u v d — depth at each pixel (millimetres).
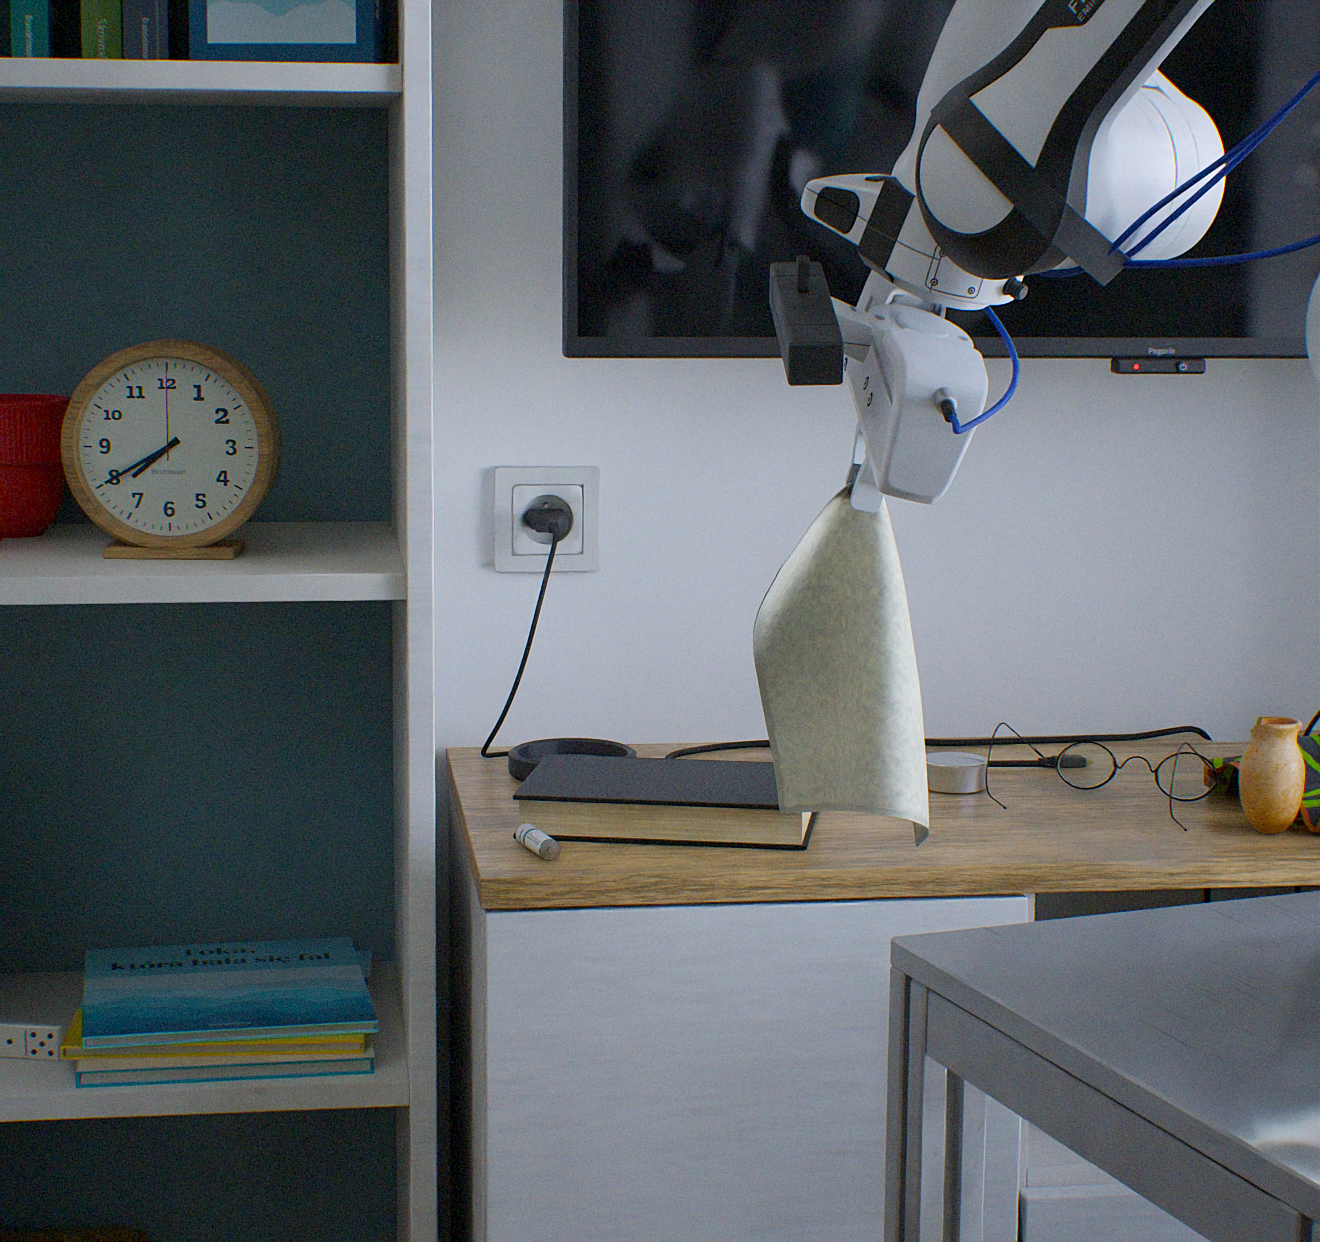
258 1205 2043
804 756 1553
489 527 1992
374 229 1937
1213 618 2084
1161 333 1921
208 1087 1732
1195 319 1922
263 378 1943
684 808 1708
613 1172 1665
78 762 1969
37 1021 1869
